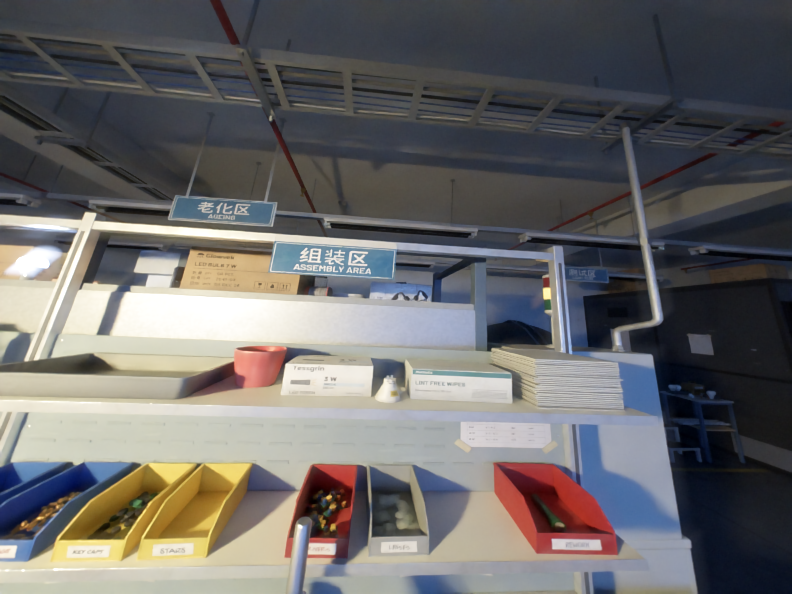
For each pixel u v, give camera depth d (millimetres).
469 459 642
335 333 783
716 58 1143
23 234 2878
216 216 1462
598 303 4540
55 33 791
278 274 954
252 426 620
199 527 479
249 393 487
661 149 1730
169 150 2006
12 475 552
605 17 1013
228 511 495
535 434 668
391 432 643
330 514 497
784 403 2462
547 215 2846
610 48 1123
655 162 1865
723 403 2709
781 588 1316
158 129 1776
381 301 828
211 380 518
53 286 760
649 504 747
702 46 1098
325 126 1670
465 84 885
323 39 1144
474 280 863
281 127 1629
